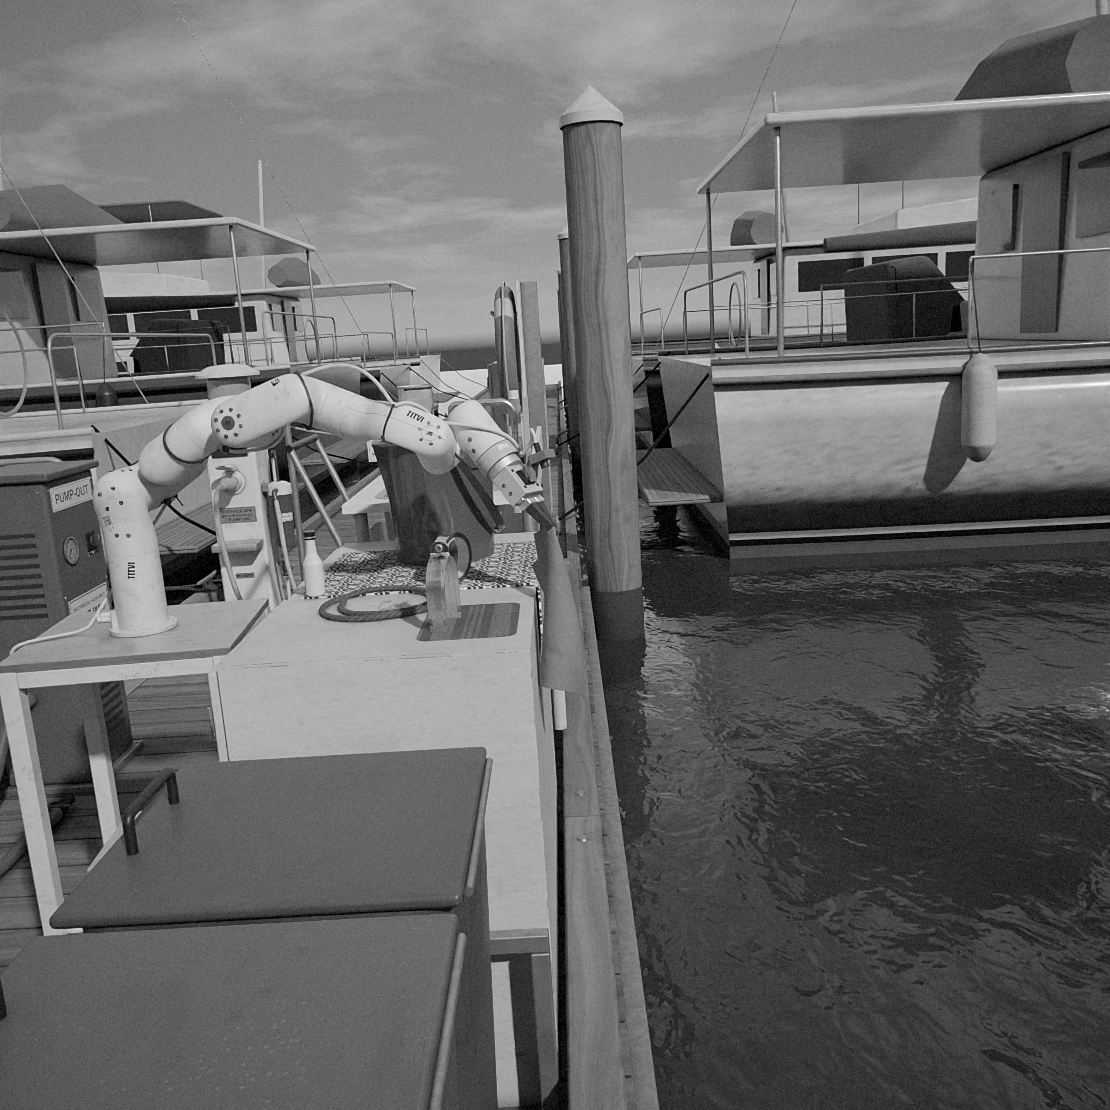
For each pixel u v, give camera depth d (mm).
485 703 1588
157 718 3743
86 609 3166
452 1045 1023
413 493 2158
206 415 1898
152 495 1980
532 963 1602
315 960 1013
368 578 2115
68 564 3073
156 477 1919
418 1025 907
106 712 3257
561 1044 1884
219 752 1611
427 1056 867
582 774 2721
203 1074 862
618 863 2587
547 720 2242
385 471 2199
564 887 2183
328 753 1606
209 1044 899
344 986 969
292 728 1598
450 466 1870
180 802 1395
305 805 1361
